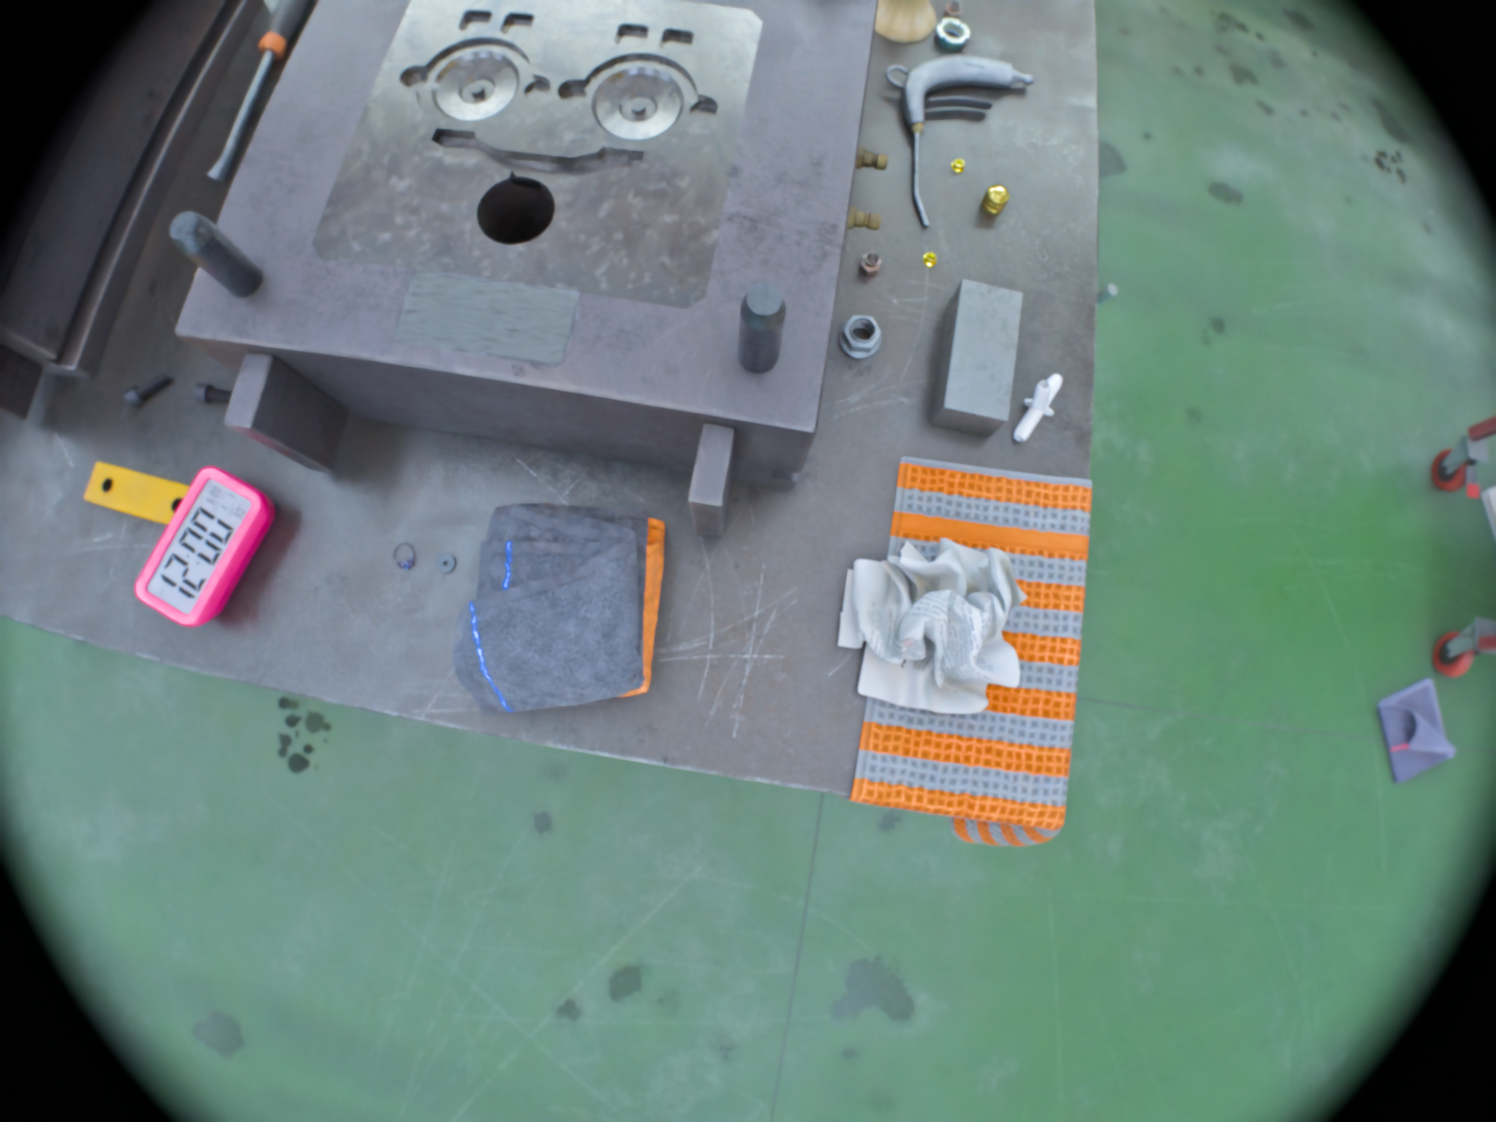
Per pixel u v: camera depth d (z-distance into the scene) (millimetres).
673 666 616
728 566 633
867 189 709
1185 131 1599
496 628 553
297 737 1272
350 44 541
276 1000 1181
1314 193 1588
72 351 618
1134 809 1305
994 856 1281
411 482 637
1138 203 1550
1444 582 1414
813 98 542
